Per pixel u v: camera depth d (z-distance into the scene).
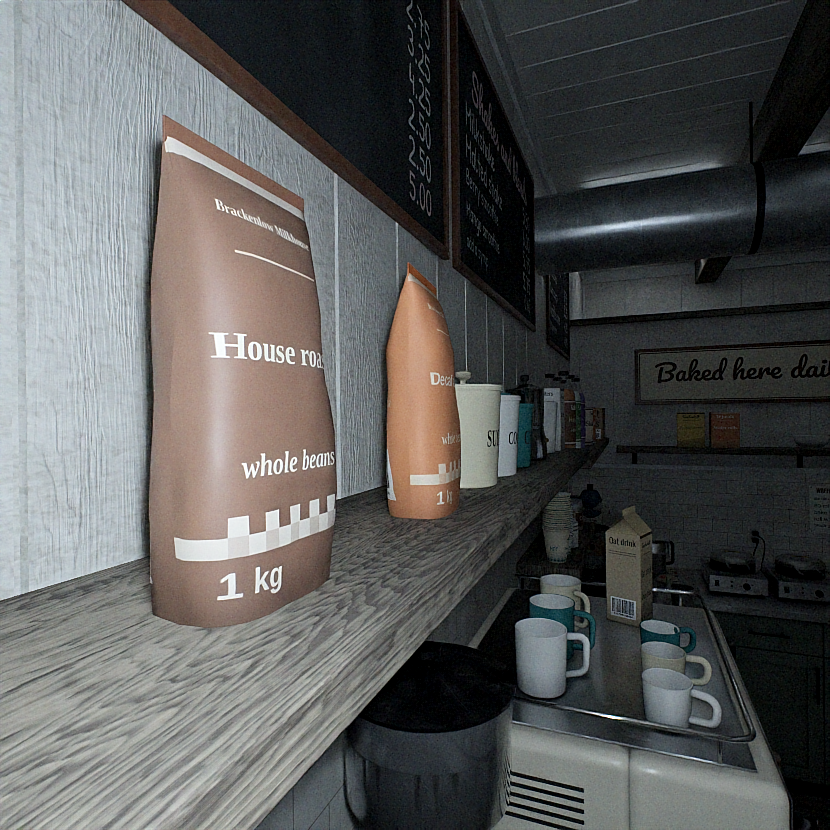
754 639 2.613
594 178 2.663
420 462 0.564
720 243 1.987
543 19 1.581
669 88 1.927
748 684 2.631
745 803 0.635
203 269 0.287
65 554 0.372
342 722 0.240
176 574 0.287
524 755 0.732
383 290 0.858
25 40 0.351
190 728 0.192
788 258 3.939
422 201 0.995
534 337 2.206
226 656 0.249
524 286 1.952
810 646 2.529
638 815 0.679
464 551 0.434
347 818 0.715
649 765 0.679
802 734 2.549
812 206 1.828
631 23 1.602
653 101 2.006
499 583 1.544
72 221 0.379
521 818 0.733
